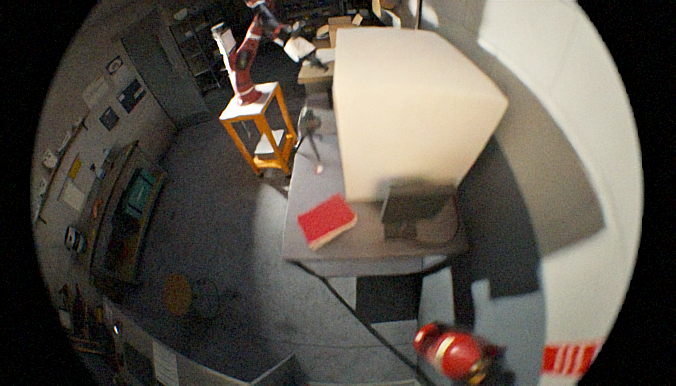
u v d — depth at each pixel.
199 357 1.004
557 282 0.192
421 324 1.026
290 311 1.239
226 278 1.386
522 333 0.247
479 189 0.554
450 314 0.681
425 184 0.411
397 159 0.533
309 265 1.407
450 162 0.531
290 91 2.642
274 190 1.773
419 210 0.492
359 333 1.123
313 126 0.730
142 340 0.485
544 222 0.264
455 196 0.707
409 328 1.097
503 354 0.280
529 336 0.219
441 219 0.668
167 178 2.077
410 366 0.943
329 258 0.645
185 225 1.676
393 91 0.347
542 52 0.172
